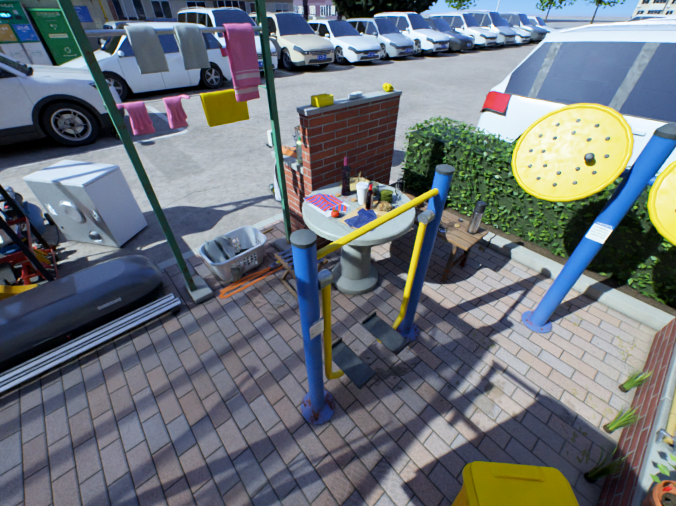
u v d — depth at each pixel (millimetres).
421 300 2341
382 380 1832
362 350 1993
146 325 2139
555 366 1912
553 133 1532
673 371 1527
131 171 4161
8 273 2305
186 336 2070
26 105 4293
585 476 1450
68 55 10358
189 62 1584
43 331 1847
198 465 1485
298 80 9616
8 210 2609
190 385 1800
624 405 1725
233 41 1682
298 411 1688
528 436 1596
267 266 2639
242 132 5512
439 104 7262
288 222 2657
